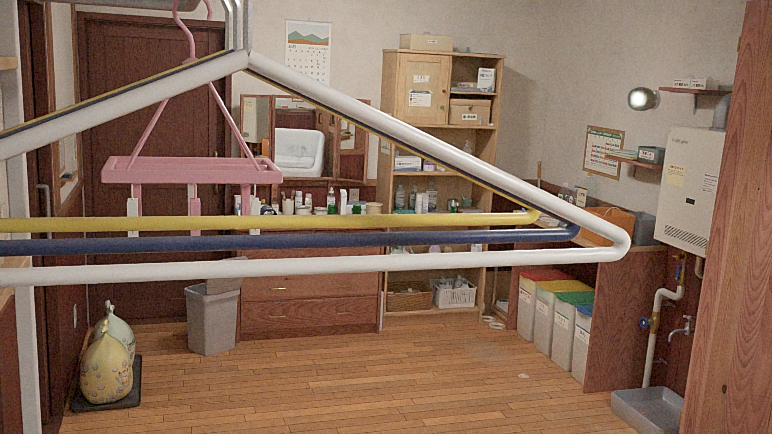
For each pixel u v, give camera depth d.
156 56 4.434
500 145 5.154
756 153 2.747
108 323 3.624
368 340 4.599
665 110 3.962
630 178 4.269
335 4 4.583
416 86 4.523
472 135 5.043
